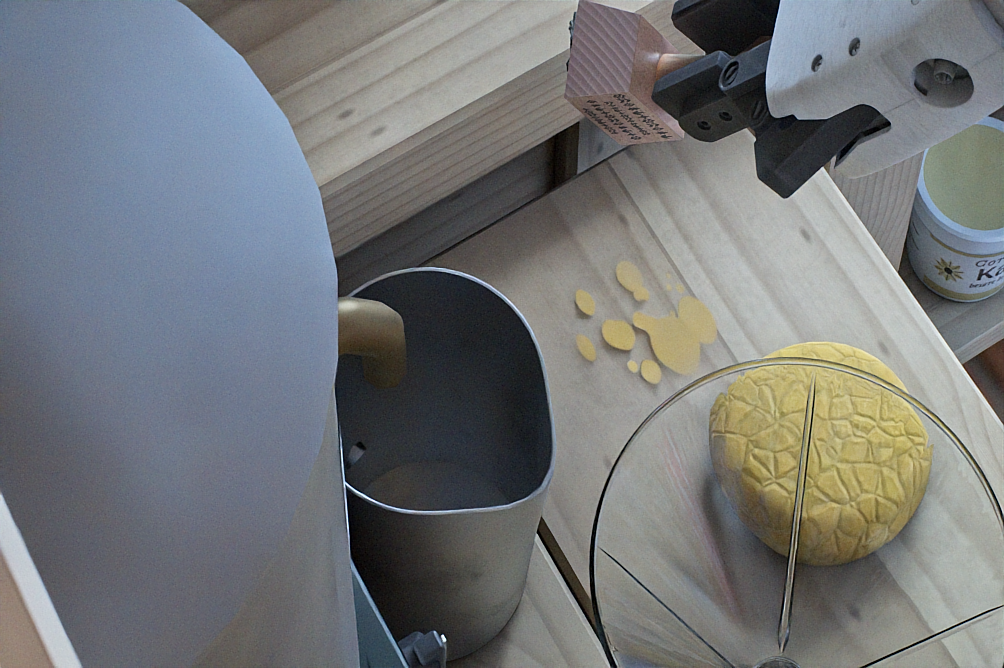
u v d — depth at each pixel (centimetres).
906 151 80.7
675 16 90.1
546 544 93.3
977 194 164.8
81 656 52.3
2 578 29.1
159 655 52.5
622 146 108.3
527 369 85.7
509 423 89.6
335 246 96.2
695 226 100.0
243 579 53.5
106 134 58.5
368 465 92.7
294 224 57.9
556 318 97.8
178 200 57.7
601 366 96.7
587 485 94.1
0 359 54.9
